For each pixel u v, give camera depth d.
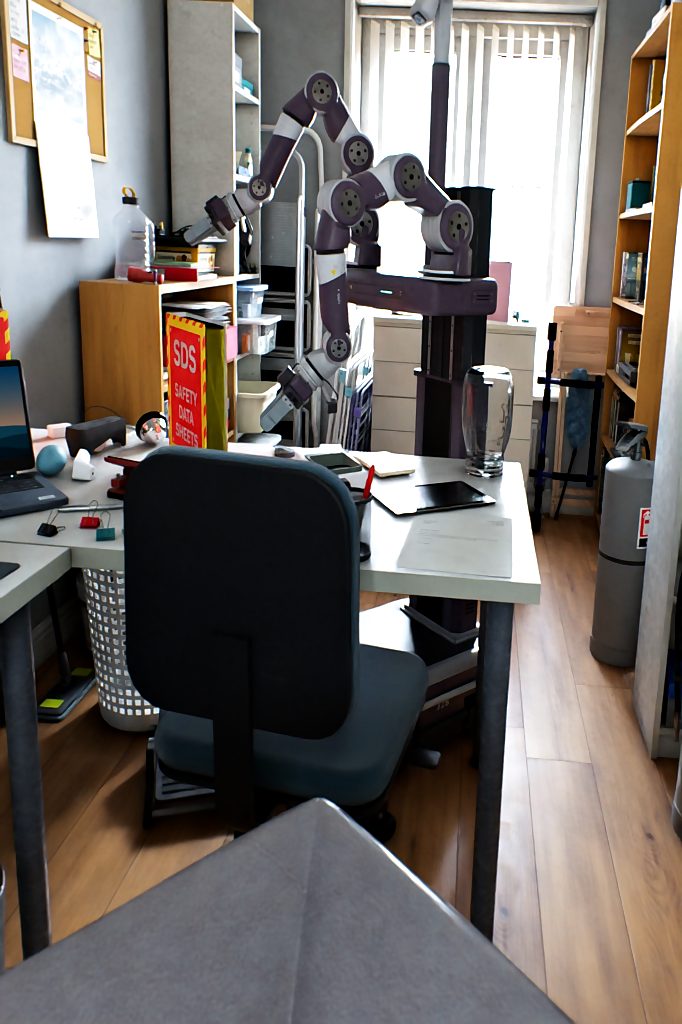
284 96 3.848
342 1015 0.626
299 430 3.911
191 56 3.173
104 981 0.602
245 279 3.490
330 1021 0.629
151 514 1.190
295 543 1.142
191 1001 0.619
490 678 1.419
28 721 1.322
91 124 2.609
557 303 4.195
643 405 3.108
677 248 2.175
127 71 2.870
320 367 1.708
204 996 0.626
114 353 2.598
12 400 1.682
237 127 3.583
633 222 3.728
